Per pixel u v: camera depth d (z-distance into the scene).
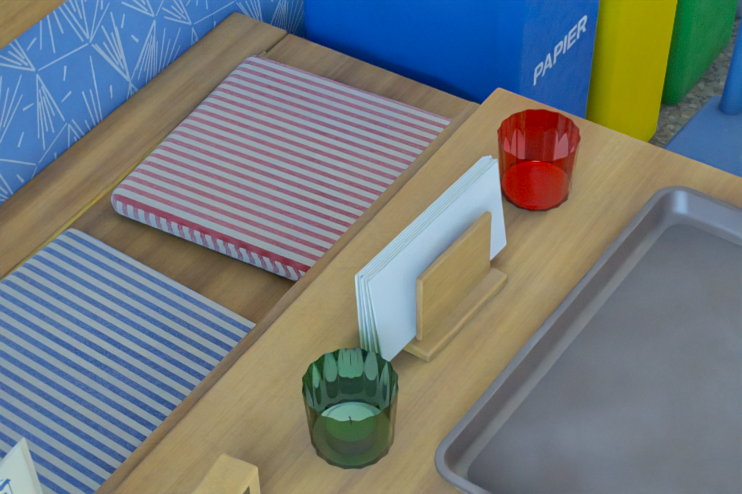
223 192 1.763
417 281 1.190
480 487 1.138
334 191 1.760
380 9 2.021
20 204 1.808
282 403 1.203
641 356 1.226
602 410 1.188
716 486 1.135
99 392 1.555
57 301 1.646
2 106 1.755
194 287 1.706
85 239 1.713
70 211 1.798
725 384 1.204
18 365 1.583
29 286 1.663
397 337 1.216
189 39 2.016
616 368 1.217
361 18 2.050
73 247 1.704
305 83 1.901
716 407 1.188
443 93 1.938
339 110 1.863
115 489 1.148
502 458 1.157
